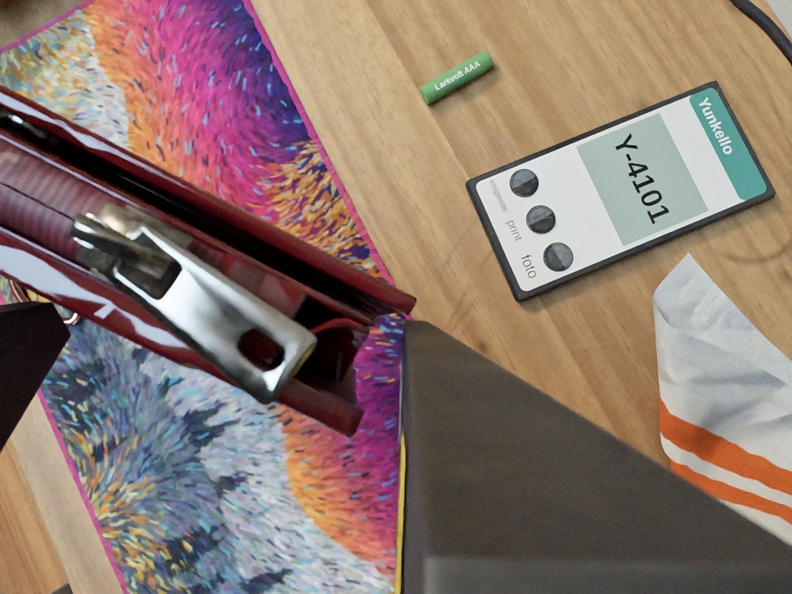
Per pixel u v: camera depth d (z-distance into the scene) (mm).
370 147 311
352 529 284
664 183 290
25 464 299
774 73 304
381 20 320
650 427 284
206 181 313
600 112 306
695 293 289
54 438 300
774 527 238
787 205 294
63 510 295
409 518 53
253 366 85
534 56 313
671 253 294
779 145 298
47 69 328
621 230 288
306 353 84
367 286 105
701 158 291
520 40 314
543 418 58
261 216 308
